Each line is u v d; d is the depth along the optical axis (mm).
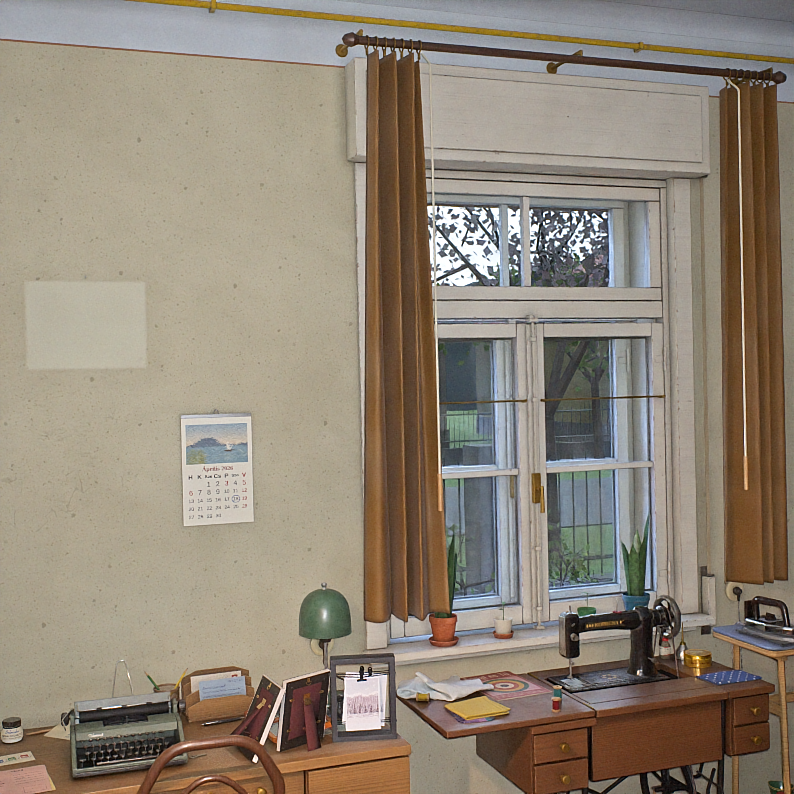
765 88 3968
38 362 3329
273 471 3585
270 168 3575
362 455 3678
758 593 4257
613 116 3886
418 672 3572
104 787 2809
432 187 3460
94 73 3381
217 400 3520
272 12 3532
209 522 3508
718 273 4182
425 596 3504
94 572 3390
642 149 3928
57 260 3346
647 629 3676
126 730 3017
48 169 3336
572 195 4002
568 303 3997
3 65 3289
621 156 3898
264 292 3571
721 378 4190
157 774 2738
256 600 3568
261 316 3568
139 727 3030
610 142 3882
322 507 3644
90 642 3388
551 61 3692
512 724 3227
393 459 3512
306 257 3619
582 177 4012
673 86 3981
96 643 3394
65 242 3354
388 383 3533
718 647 4194
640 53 4056
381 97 3510
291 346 3603
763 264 3929
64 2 3349
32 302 3322
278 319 3587
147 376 3442
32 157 3319
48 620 3344
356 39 3432
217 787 2910
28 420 3320
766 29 4226
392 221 3466
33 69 3319
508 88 3742
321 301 3638
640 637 3676
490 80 3719
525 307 3937
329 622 3429
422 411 3589
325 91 3638
